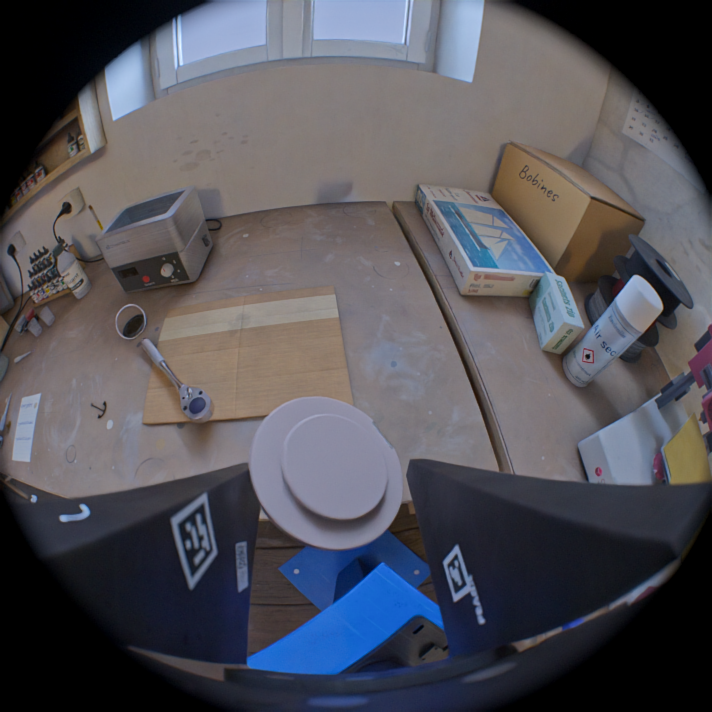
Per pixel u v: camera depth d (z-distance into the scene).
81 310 0.417
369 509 0.085
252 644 0.592
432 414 0.342
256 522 0.080
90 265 0.510
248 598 0.055
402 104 0.435
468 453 0.314
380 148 0.526
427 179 0.607
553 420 0.339
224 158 0.471
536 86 0.358
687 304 0.240
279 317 0.411
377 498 0.090
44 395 0.296
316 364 0.370
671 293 0.265
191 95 0.319
